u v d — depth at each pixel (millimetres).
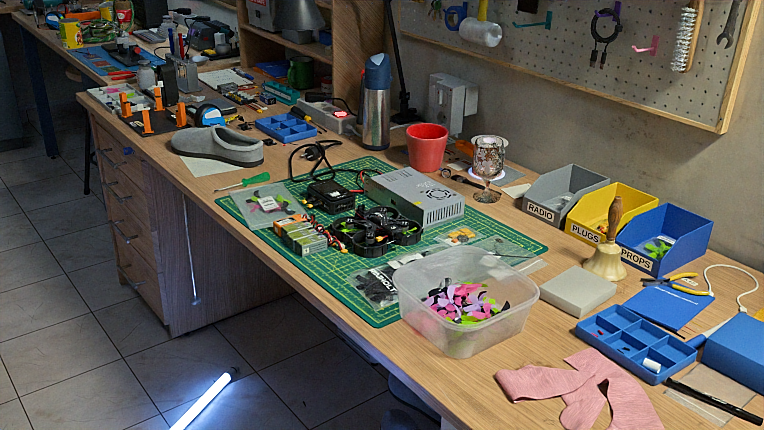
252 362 2234
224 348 2292
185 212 2122
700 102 1375
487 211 1576
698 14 1311
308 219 1504
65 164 3556
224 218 1518
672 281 1326
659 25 1400
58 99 4144
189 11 3089
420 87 2077
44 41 2888
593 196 1511
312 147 1793
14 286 2580
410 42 2058
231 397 2090
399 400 2085
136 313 2450
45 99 3475
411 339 1160
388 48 2148
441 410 1034
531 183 1714
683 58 1358
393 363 1108
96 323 2394
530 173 1767
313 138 1944
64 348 2273
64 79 4122
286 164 1781
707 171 1428
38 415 2007
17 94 3997
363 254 1379
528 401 1036
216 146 1767
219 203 1574
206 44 2729
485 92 1869
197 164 1767
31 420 1989
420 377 1077
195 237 2218
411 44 2057
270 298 2508
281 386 2138
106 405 2049
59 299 2514
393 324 1195
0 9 3346
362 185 1675
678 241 1333
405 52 2088
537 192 1589
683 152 1459
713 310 1254
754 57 1294
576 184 1644
